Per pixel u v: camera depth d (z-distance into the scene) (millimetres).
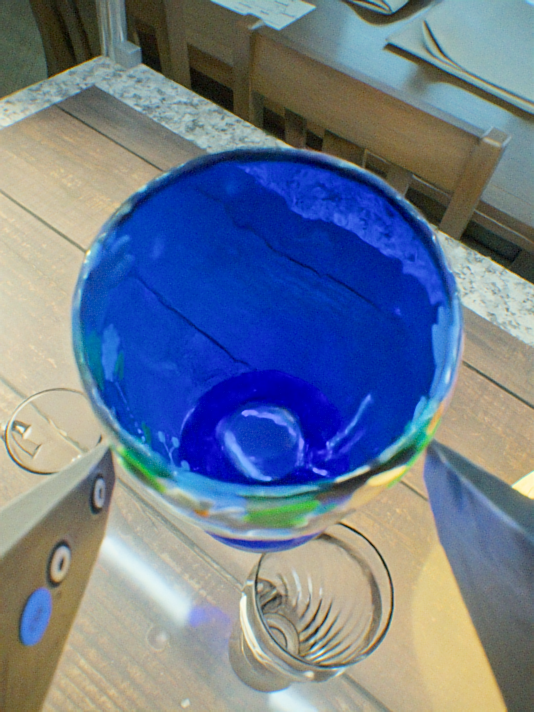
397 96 683
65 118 742
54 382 512
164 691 384
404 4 1236
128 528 445
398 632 424
